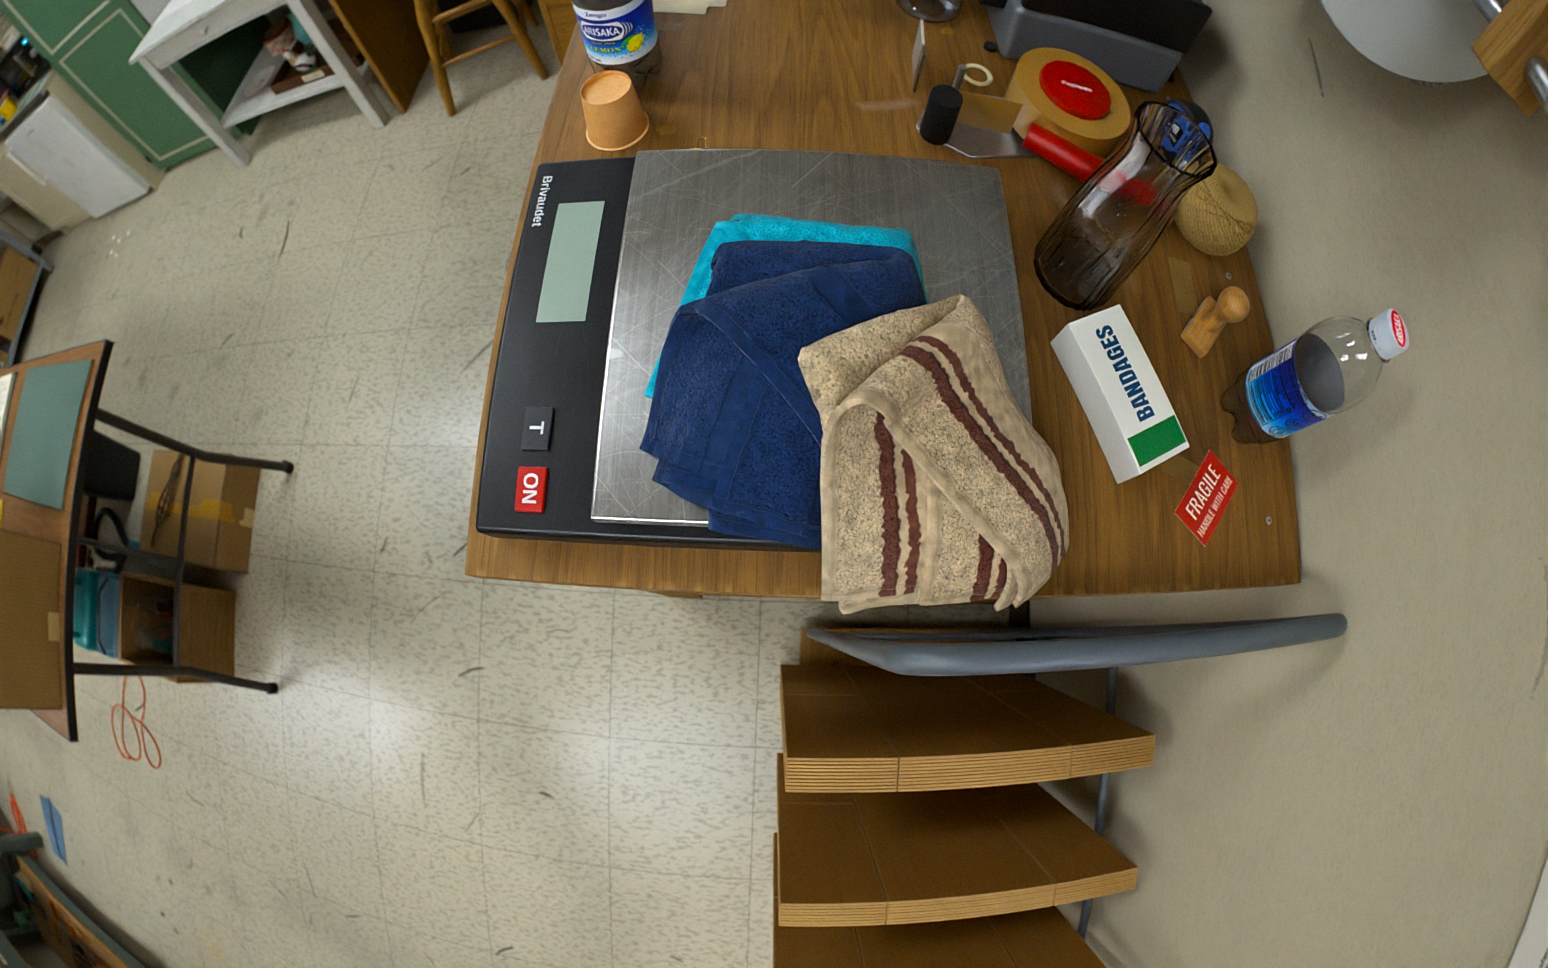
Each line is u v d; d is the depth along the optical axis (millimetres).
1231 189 481
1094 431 501
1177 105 514
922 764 664
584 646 1351
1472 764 212
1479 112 178
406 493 1424
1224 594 620
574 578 486
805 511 398
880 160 489
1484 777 194
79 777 1221
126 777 1241
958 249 471
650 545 472
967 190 483
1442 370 291
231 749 1284
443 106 1676
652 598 1371
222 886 1187
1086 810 884
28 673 490
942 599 410
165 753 1270
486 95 1676
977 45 595
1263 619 503
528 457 462
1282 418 422
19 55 656
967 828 834
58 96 941
